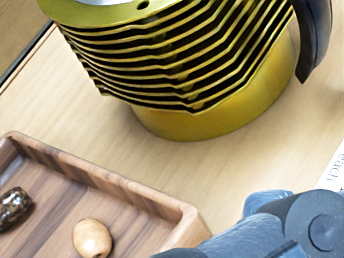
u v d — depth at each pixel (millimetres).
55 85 513
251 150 417
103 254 396
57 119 491
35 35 2008
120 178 408
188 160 429
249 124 429
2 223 433
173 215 389
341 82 422
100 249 395
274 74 425
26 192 444
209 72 391
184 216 377
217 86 402
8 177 466
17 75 536
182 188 419
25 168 465
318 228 167
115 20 369
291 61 438
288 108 425
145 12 364
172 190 421
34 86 521
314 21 369
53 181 450
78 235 402
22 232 434
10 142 465
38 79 524
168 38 376
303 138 409
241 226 168
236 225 170
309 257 166
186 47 379
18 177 463
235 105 419
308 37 374
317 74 432
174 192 419
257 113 428
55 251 417
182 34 374
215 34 386
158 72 395
